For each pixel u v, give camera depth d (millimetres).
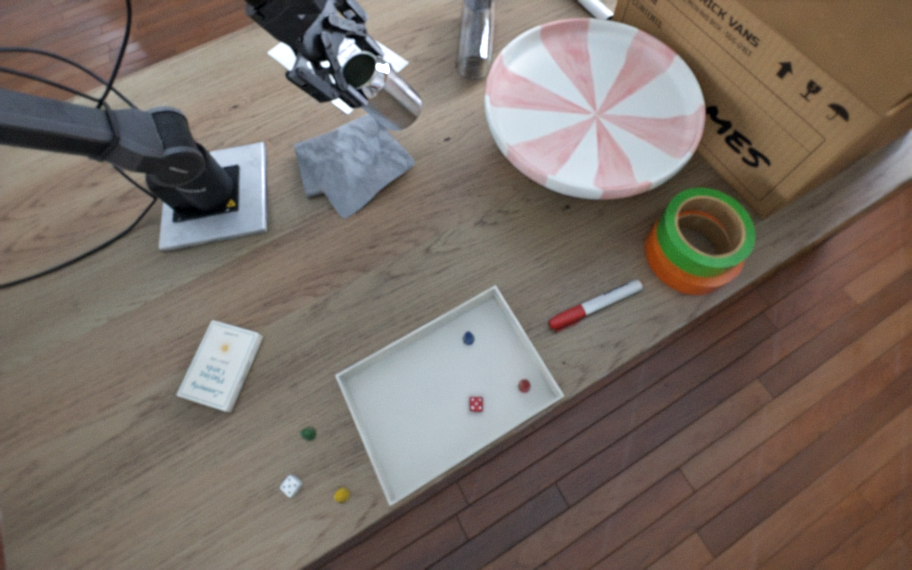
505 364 611
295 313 657
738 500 1153
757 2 543
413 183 743
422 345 627
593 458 1209
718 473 1181
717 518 1139
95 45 1983
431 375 609
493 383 602
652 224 693
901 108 470
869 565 1080
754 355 1304
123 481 571
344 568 1127
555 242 687
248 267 691
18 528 552
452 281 668
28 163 795
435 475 524
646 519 1144
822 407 1237
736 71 615
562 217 705
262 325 651
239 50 893
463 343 626
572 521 1149
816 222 683
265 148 782
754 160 653
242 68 871
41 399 619
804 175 593
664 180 589
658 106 658
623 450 1214
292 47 550
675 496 1163
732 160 688
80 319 666
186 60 888
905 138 740
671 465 1193
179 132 614
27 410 613
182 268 695
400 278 673
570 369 607
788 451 1195
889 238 1439
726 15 591
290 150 782
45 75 1917
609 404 1265
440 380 606
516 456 1219
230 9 2045
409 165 735
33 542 545
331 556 1139
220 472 571
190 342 645
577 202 715
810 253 1429
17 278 700
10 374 635
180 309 667
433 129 788
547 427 1247
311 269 685
